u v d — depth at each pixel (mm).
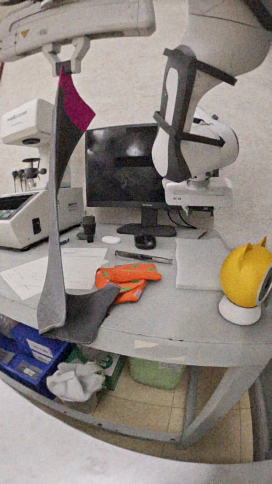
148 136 575
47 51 122
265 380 497
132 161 617
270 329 191
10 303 278
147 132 571
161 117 250
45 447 146
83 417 443
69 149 221
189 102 193
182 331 214
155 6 409
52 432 176
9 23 77
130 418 534
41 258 440
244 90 514
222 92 549
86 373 516
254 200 661
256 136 574
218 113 589
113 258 444
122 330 222
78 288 313
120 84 644
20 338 750
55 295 199
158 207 645
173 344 208
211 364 205
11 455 112
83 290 309
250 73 469
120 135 597
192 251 468
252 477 67
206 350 199
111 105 689
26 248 493
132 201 663
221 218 725
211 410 246
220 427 439
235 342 186
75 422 499
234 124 586
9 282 320
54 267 188
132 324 230
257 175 625
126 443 424
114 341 232
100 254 466
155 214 685
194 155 289
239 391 211
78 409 508
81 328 226
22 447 134
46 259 433
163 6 400
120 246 527
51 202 169
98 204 700
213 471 103
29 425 177
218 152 291
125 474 118
